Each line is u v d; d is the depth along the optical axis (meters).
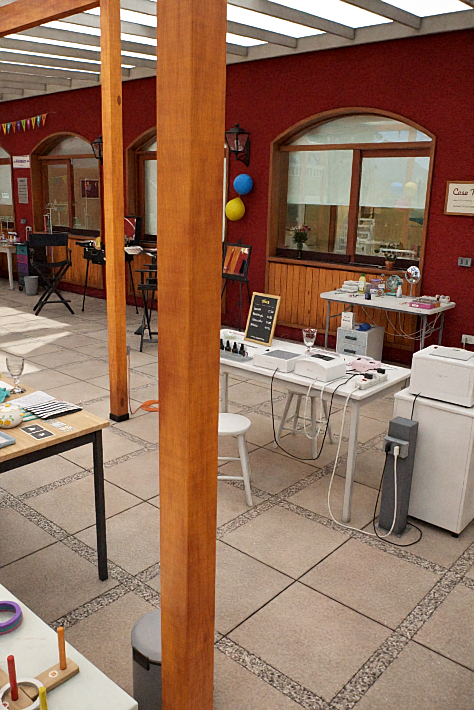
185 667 1.456
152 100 8.165
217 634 2.399
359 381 3.133
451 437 3.022
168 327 1.264
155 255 7.570
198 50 1.097
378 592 2.679
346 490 3.210
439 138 5.704
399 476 3.070
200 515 1.371
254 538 3.084
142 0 4.883
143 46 6.679
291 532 3.148
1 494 3.447
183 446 1.304
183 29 1.087
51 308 8.879
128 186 8.806
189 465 1.308
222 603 2.583
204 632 1.475
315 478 3.762
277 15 5.103
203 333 1.259
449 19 5.385
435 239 5.918
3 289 10.448
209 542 1.418
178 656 1.467
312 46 6.357
